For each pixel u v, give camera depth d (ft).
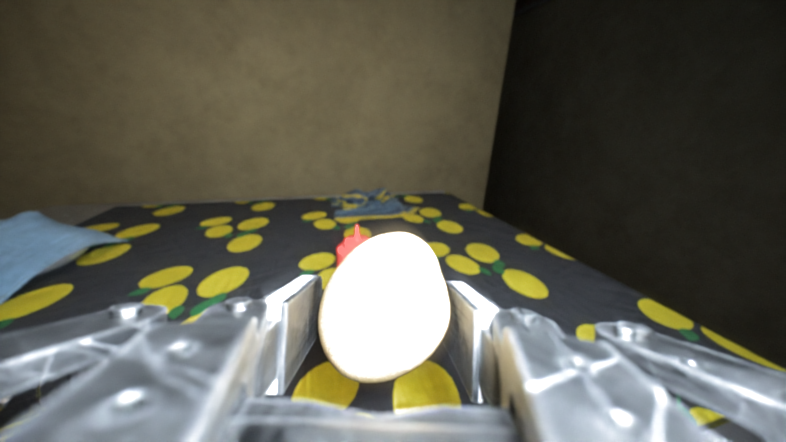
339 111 3.867
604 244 7.335
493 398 0.185
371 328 0.237
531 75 9.373
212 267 1.965
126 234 2.458
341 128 3.952
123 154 3.378
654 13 5.997
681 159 5.706
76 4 2.846
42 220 1.945
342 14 3.489
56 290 1.659
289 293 0.240
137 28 3.029
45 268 1.740
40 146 3.148
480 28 3.994
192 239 2.400
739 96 4.888
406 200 3.808
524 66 9.649
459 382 1.150
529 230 9.879
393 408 1.037
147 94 3.244
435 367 1.217
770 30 4.521
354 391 1.097
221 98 3.450
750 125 4.786
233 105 3.509
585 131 7.655
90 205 3.203
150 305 0.185
